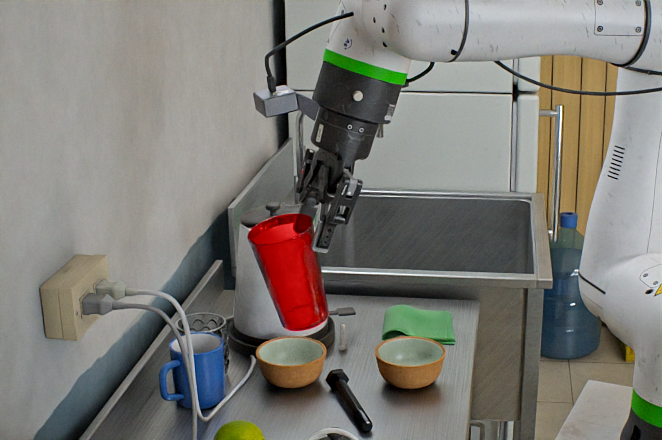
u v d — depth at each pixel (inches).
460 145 96.19
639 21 44.02
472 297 75.21
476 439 105.35
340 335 66.13
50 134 49.48
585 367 133.62
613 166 56.20
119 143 58.78
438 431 56.02
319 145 48.71
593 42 44.34
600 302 56.58
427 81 94.88
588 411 59.06
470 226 94.46
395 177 98.24
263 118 94.27
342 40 47.18
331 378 60.65
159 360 62.28
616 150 56.04
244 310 65.65
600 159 138.92
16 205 46.10
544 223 84.99
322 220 48.88
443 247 95.53
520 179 96.19
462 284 74.20
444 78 94.52
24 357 47.22
